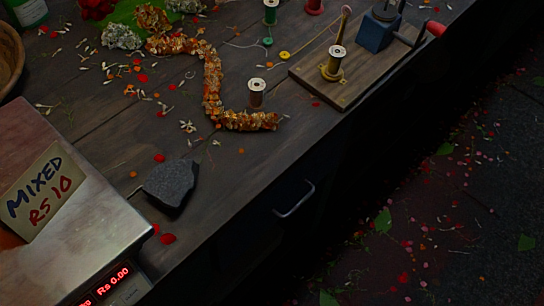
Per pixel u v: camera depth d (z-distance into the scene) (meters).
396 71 0.987
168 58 0.972
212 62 0.934
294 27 1.044
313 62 0.962
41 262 0.596
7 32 0.923
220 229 0.779
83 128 0.866
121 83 0.929
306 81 0.933
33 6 0.966
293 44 1.014
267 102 0.921
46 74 0.932
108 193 0.654
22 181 0.576
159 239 0.755
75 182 0.649
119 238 0.619
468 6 1.114
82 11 1.010
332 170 1.190
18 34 0.902
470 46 1.723
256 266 1.378
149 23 0.997
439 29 0.872
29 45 0.972
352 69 0.957
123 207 0.644
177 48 0.962
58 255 0.602
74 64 0.950
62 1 1.052
